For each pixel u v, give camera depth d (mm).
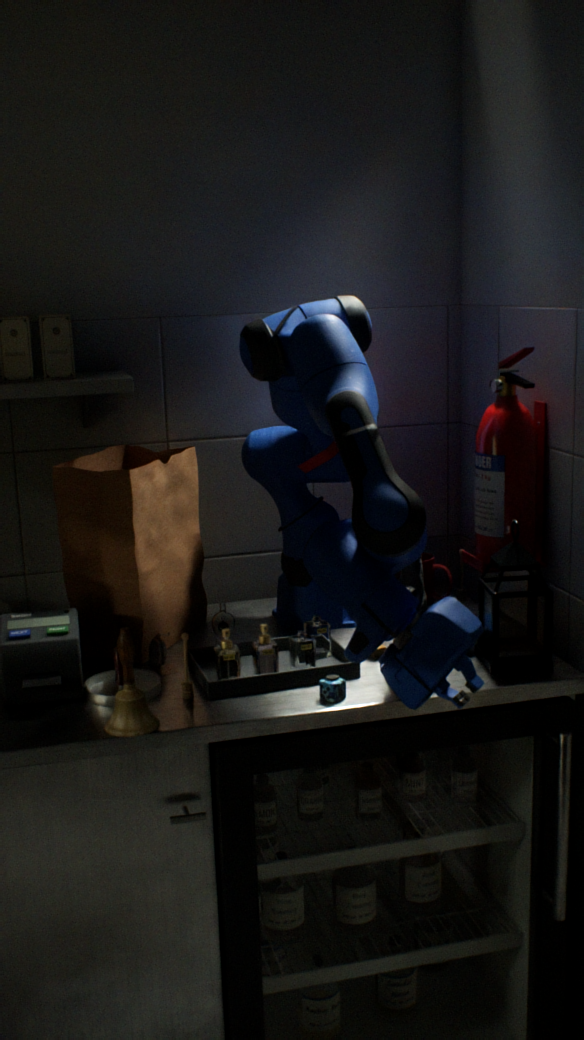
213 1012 1764
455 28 2087
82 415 2079
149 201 2022
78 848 1644
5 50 1907
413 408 2237
